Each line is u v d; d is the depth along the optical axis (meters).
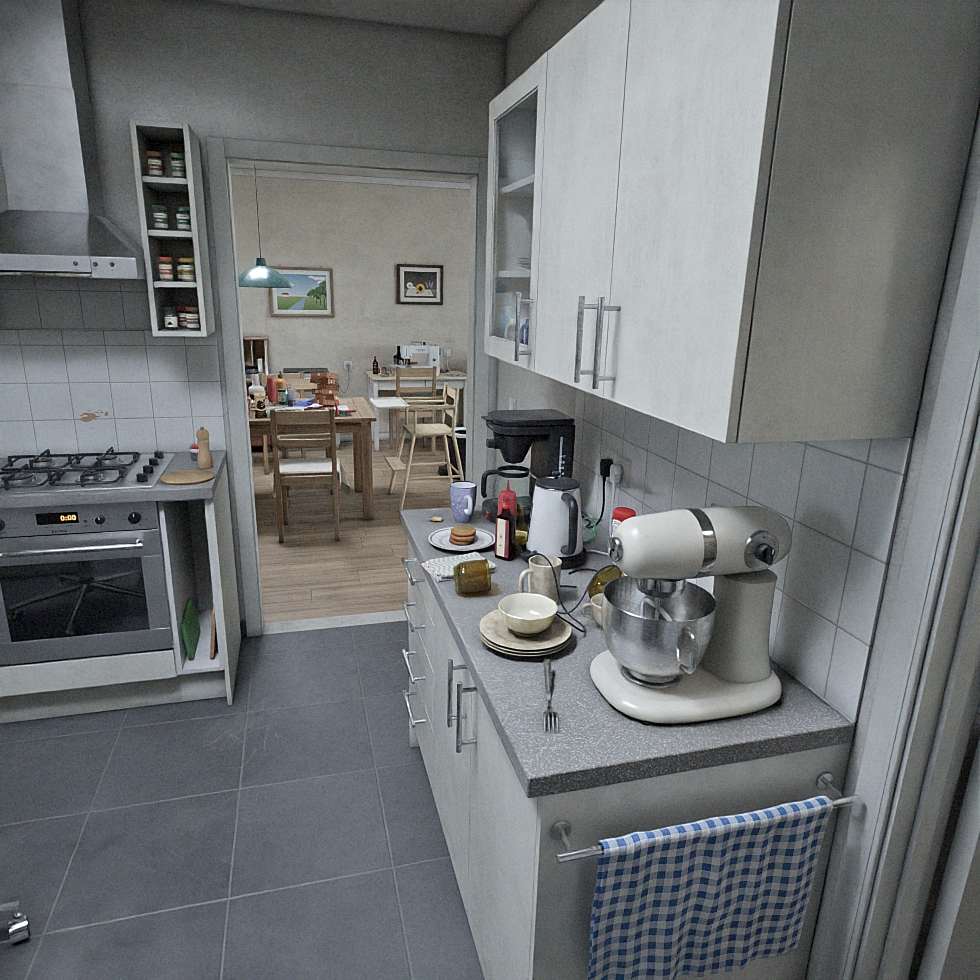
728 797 1.200
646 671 1.219
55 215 2.456
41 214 2.446
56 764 2.436
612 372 1.343
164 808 2.247
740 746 1.171
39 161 2.421
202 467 2.760
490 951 1.489
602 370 1.386
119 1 2.545
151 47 2.608
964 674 1.093
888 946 1.248
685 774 1.158
